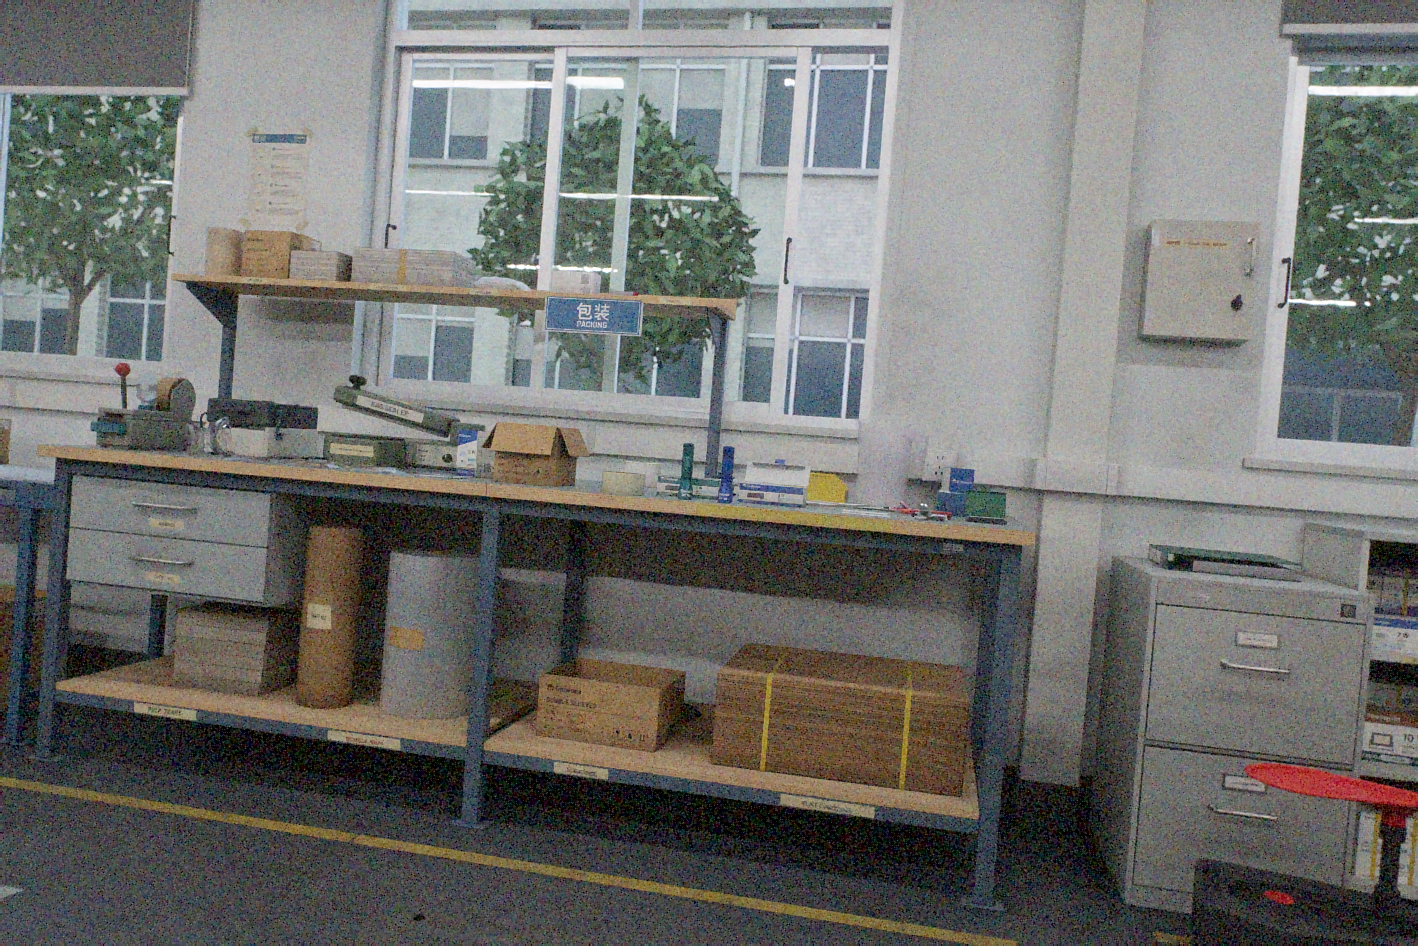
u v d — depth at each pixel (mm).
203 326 3526
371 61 3400
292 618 2939
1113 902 2409
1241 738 2351
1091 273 2851
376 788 2783
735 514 2387
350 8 3414
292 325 3460
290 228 3460
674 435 3180
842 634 3107
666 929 2099
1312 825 2323
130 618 3586
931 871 2509
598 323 2897
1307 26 2828
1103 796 2760
